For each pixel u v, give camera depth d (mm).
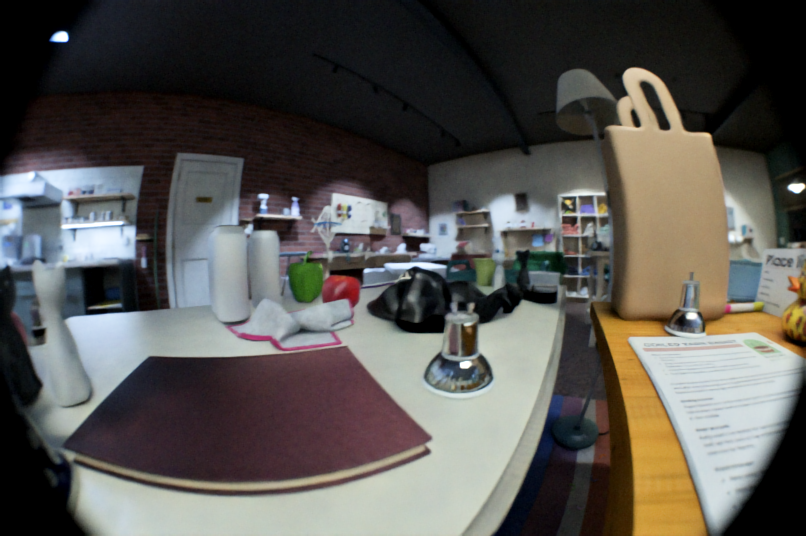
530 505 389
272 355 183
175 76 1023
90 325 113
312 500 58
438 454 94
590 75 495
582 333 1886
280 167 2706
